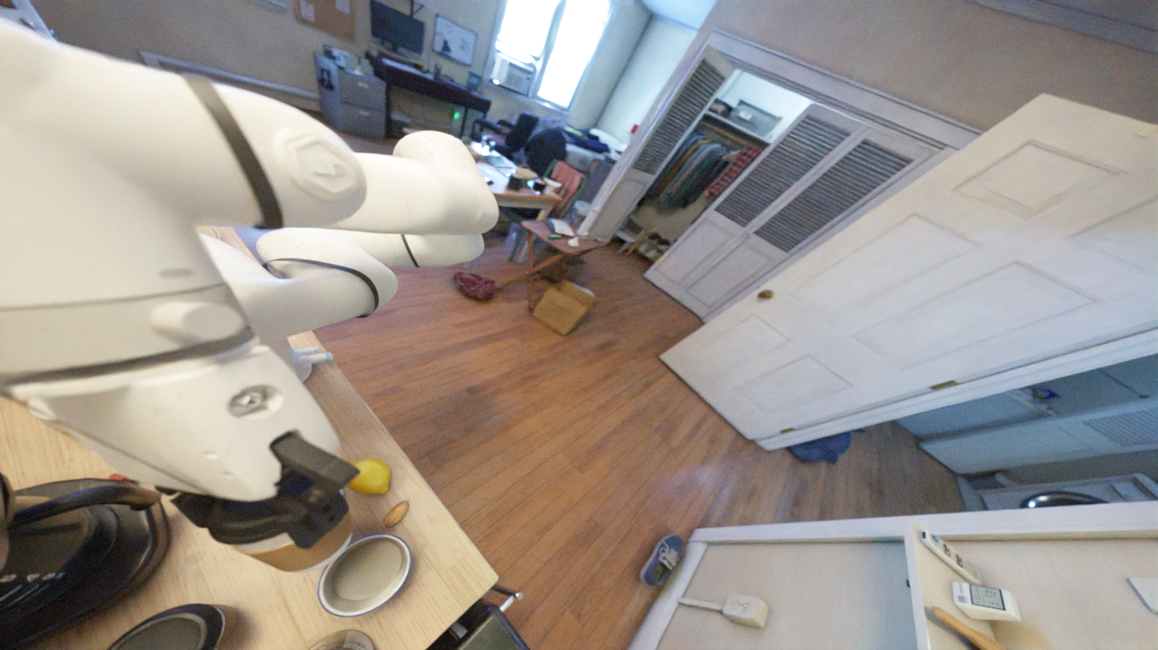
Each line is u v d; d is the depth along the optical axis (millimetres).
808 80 2010
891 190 1980
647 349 2388
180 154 116
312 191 155
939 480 2625
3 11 1170
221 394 134
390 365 1460
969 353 1259
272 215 149
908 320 1356
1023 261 1107
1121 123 920
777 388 1820
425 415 1349
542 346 1959
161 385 121
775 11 1993
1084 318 1056
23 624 257
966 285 1218
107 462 159
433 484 1168
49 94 92
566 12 3845
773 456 2033
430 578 396
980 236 1157
